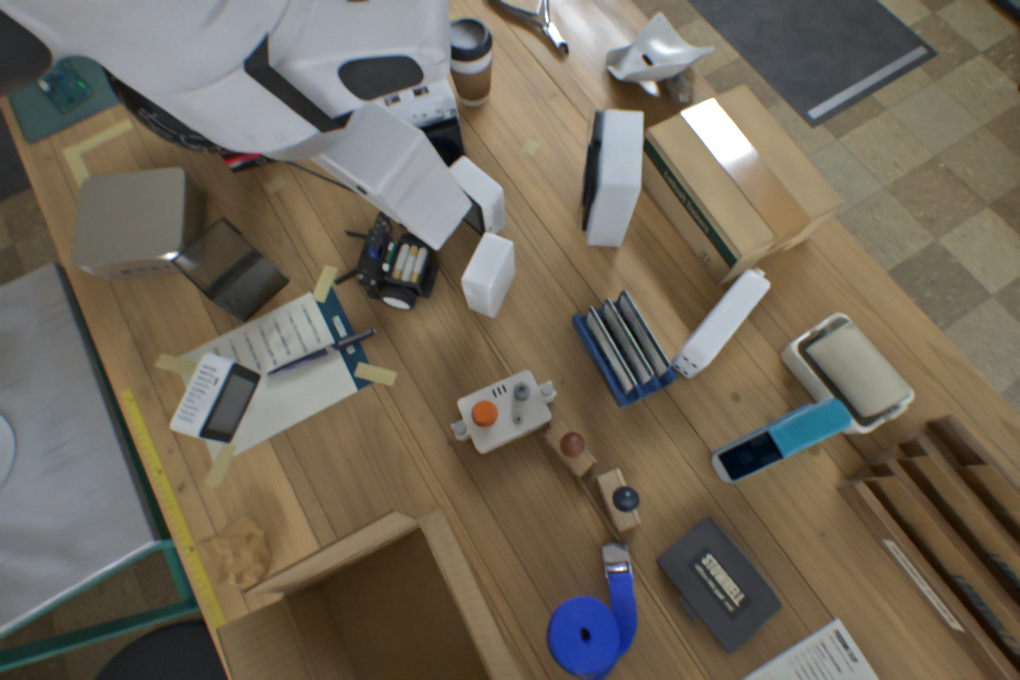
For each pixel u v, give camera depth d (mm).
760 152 638
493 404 594
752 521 590
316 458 619
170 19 165
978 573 534
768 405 629
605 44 802
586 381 642
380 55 201
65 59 807
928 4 1984
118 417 722
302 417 633
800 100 1854
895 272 1652
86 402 710
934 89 1864
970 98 1850
